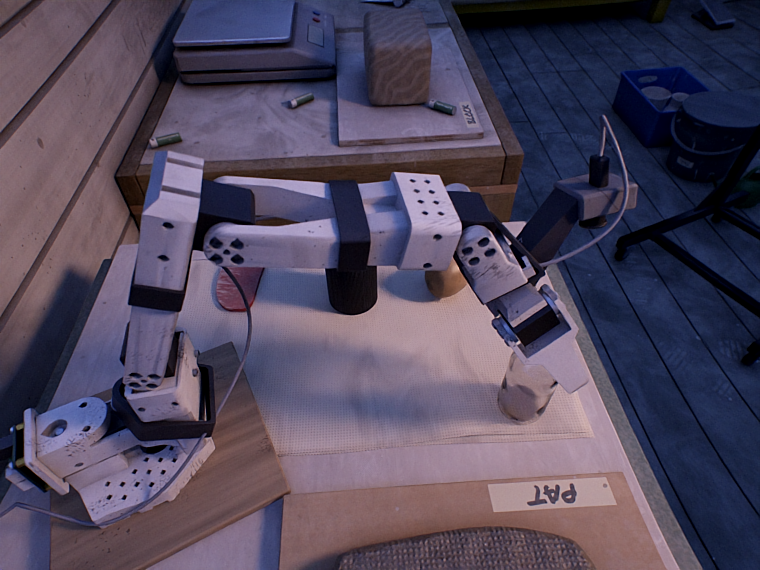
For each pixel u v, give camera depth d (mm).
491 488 387
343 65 1033
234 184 276
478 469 410
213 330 512
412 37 842
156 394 323
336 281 491
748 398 1408
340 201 277
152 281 258
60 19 700
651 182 2093
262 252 256
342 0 1330
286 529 371
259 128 892
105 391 456
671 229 1782
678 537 394
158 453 398
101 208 761
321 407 449
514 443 425
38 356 597
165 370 311
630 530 366
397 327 510
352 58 1055
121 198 828
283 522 374
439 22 1212
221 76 988
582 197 308
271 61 973
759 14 3160
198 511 382
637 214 1955
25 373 575
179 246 245
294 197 285
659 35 3089
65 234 665
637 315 1615
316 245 259
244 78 993
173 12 1147
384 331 507
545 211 332
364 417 440
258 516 389
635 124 2328
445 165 825
